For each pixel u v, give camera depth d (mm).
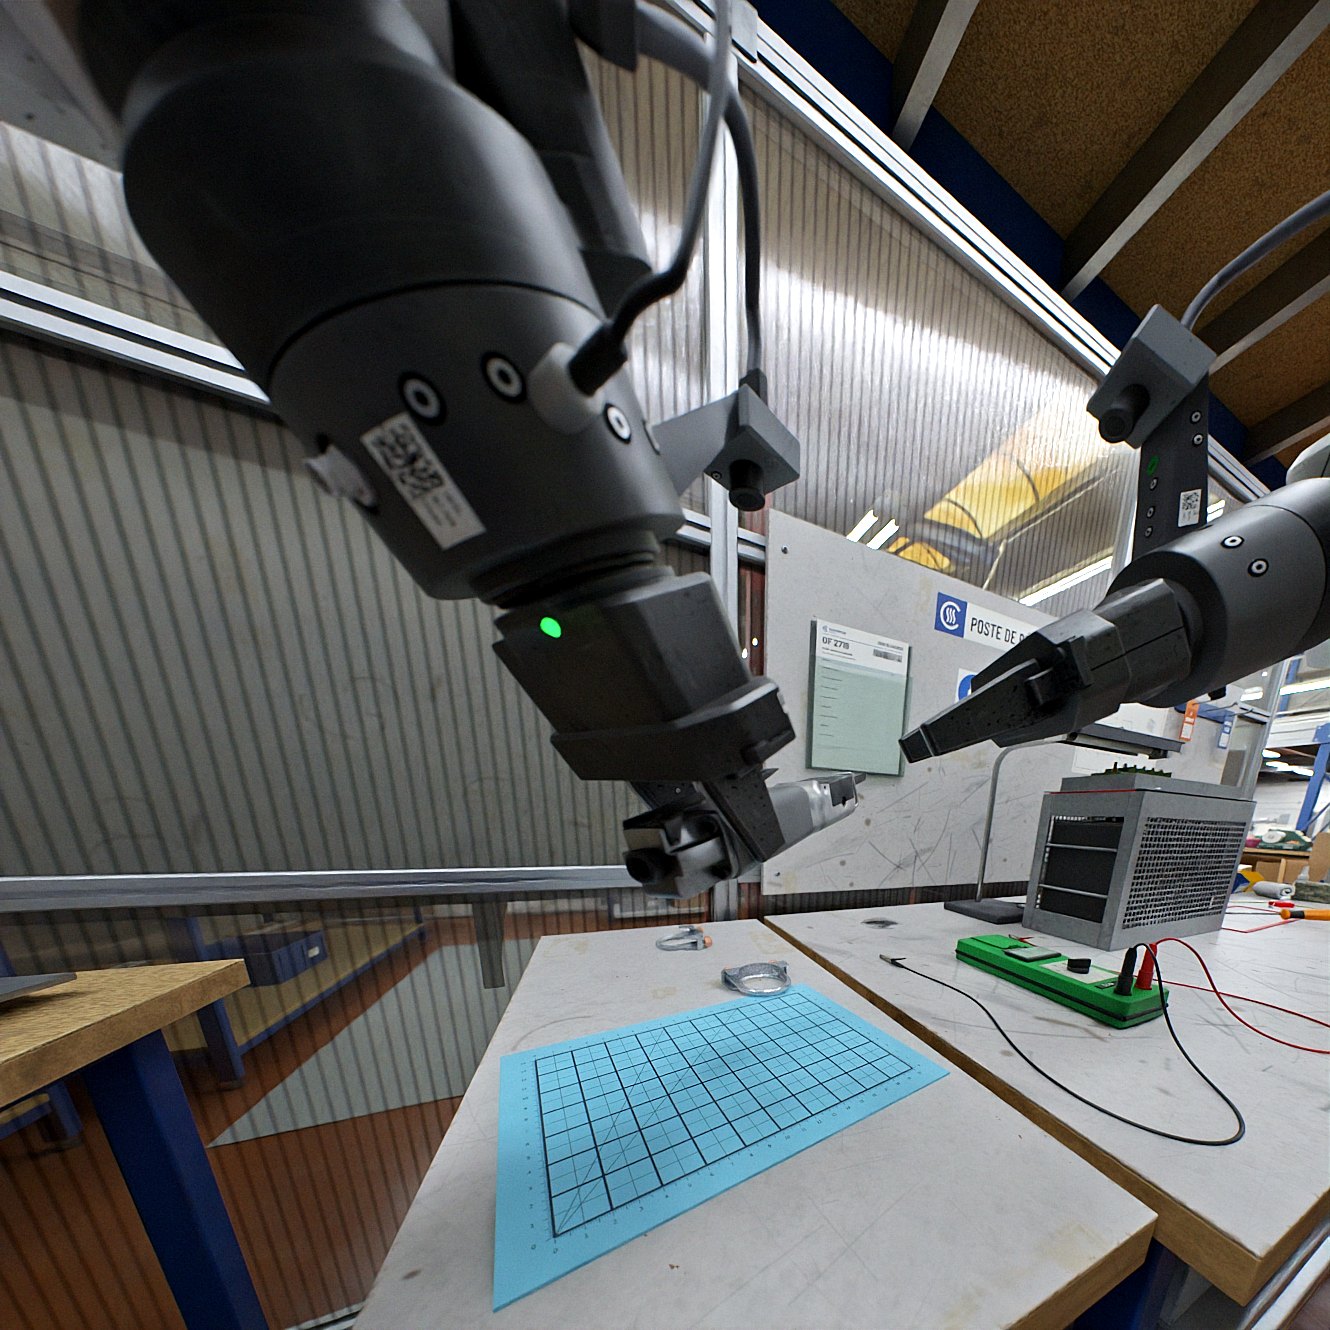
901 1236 212
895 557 814
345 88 70
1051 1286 192
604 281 118
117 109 77
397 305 82
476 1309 175
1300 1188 249
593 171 103
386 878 602
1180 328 175
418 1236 203
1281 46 823
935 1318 178
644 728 148
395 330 84
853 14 871
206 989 486
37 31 78
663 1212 218
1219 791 789
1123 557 1123
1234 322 1327
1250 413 1673
